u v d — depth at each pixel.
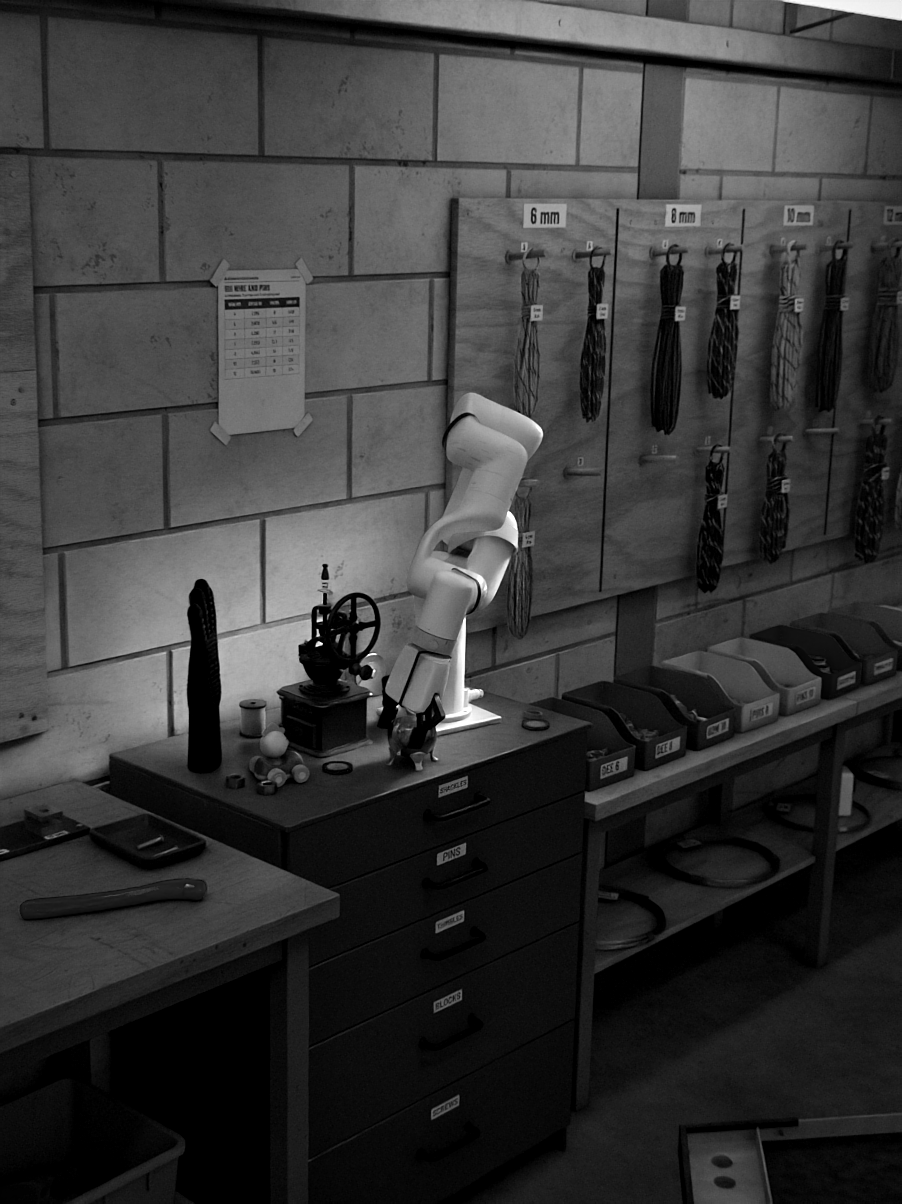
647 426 4.027
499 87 3.481
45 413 2.832
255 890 2.546
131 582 3.027
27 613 2.854
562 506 3.847
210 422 3.091
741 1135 2.229
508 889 3.174
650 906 3.957
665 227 3.936
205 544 3.135
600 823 3.521
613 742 3.624
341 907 2.847
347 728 3.078
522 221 3.573
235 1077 2.926
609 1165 3.457
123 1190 2.593
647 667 3.982
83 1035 2.290
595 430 3.884
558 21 3.461
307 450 3.277
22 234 2.715
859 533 4.753
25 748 2.926
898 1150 2.220
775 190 4.276
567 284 3.718
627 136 3.811
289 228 3.143
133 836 2.732
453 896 3.059
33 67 2.699
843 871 4.963
